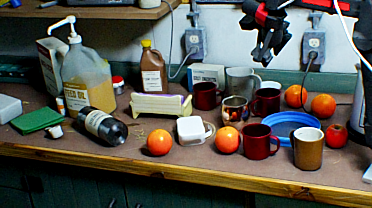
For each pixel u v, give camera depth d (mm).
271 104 1592
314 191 1254
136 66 2022
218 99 1796
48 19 2105
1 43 2267
